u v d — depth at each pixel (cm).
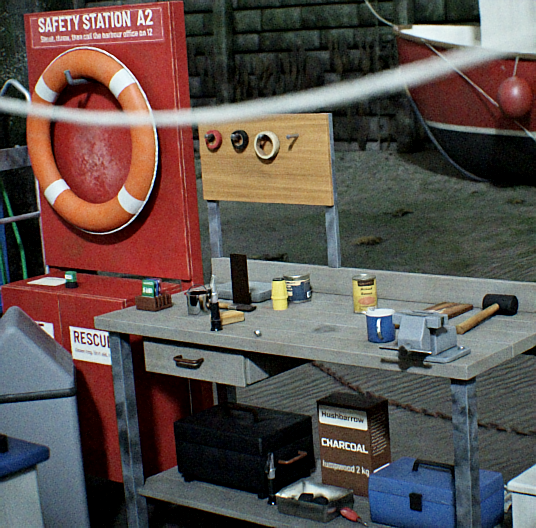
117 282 486.1
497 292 401.6
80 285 484.2
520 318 389.6
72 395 424.6
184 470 434.3
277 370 405.3
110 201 478.5
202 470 429.2
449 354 349.0
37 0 552.0
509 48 56.1
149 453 465.8
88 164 495.1
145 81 471.4
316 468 443.3
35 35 503.5
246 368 395.2
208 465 427.2
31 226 561.3
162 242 477.2
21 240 562.7
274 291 420.8
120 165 484.8
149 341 416.8
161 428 470.5
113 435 466.2
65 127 500.1
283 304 420.9
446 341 352.7
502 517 385.2
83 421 475.0
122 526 467.2
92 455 474.8
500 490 383.1
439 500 375.7
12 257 565.8
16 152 505.4
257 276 458.4
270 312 418.2
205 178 464.7
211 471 426.8
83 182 498.2
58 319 475.1
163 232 476.2
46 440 424.4
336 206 435.5
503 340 365.5
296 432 426.5
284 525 395.2
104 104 485.6
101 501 494.2
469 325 377.6
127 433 429.1
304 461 430.2
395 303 420.3
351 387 953.2
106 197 491.7
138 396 461.0
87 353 468.1
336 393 425.8
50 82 487.1
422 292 418.1
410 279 420.1
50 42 498.9
